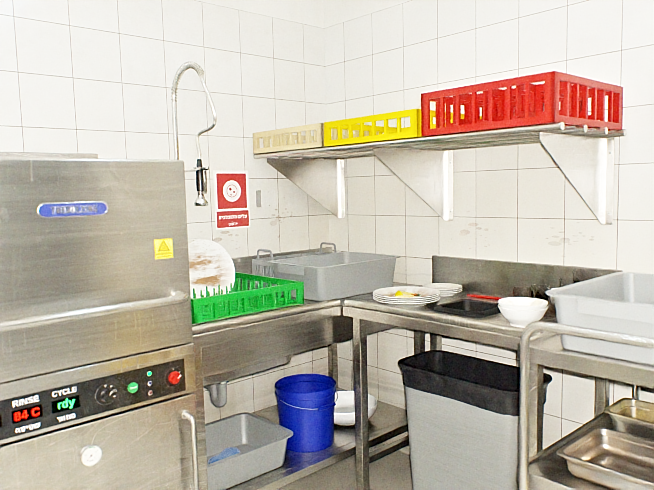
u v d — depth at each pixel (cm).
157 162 179.9
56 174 160.5
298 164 301.4
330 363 330.8
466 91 200.1
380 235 304.6
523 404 158.2
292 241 315.5
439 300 246.9
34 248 157.9
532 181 240.9
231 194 288.3
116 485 176.9
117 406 175.5
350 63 309.8
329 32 319.3
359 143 239.6
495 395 207.2
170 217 183.7
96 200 168.2
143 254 178.5
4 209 152.5
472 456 218.9
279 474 232.7
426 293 244.6
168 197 182.9
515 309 193.8
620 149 214.8
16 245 154.9
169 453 188.1
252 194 296.6
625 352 146.2
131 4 250.0
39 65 227.3
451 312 220.1
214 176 281.4
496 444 210.4
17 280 155.5
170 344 186.2
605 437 175.9
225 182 285.7
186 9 267.0
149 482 184.0
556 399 241.3
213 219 282.4
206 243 249.9
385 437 269.2
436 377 225.1
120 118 249.5
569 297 152.0
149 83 257.2
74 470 168.2
